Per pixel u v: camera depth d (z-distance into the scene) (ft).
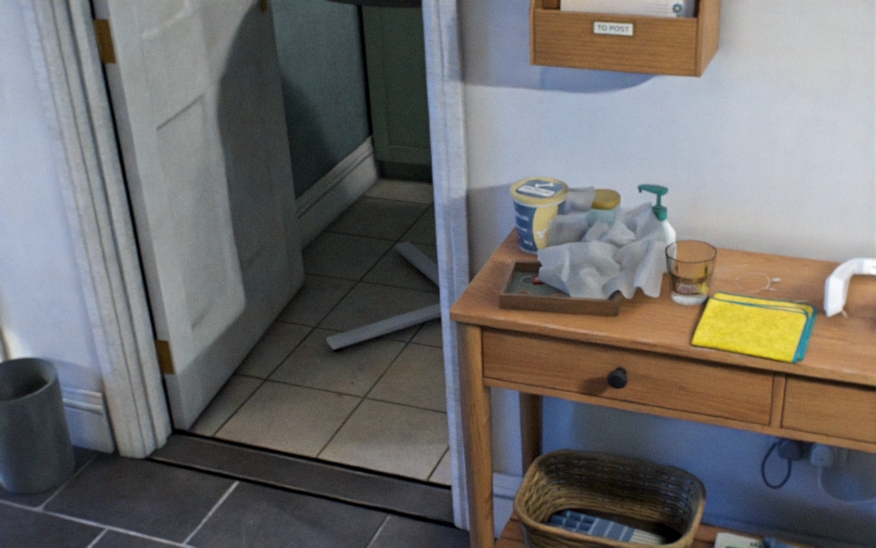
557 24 6.559
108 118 9.104
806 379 6.200
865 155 6.763
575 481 8.191
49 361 9.854
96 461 10.187
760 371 6.278
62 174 9.007
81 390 10.115
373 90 14.454
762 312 6.515
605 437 8.334
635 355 6.518
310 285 12.741
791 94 6.759
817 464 7.653
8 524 9.511
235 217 11.009
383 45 14.154
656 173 7.284
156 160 9.548
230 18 10.566
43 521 9.521
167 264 9.865
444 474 9.775
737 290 6.799
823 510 7.947
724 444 7.997
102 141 9.012
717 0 6.551
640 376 6.568
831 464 7.618
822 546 8.043
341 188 14.191
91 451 10.314
